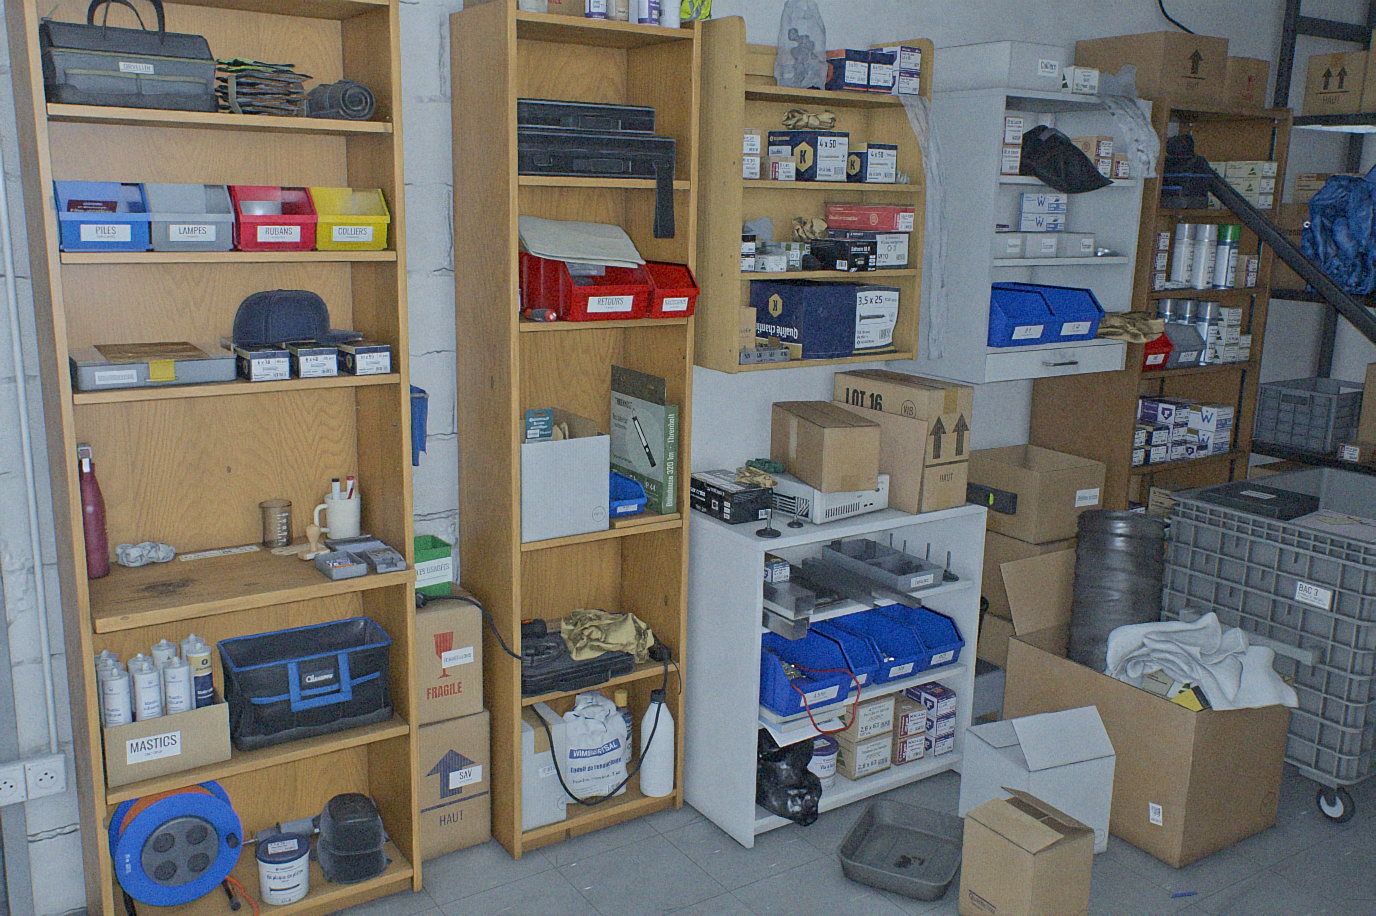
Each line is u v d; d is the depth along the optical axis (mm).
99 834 2378
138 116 2180
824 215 3238
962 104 3231
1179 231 3803
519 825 2921
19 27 2136
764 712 2934
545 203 2984
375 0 2370
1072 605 3403
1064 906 2634
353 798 2817
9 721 2544
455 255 2880
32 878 2637
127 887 2527
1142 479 4355
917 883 2785
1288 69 4309
